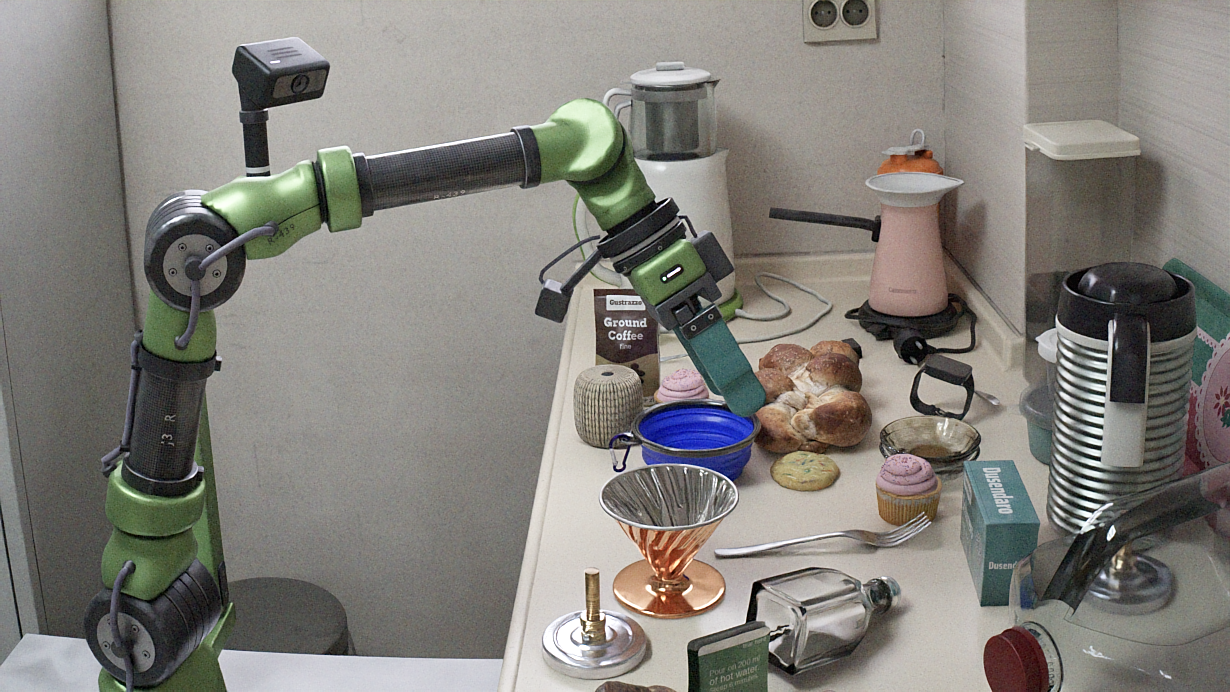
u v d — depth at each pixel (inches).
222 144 75.13
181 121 75.50
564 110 36.59
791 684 31.56
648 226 34.85
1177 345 34.66
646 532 35.74
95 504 68.48
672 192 62.61
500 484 73.61
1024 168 52.25
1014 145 53.73
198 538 43.69
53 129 67.10
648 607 36.23
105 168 73.54
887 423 48.33
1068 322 36.87
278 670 45.74
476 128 72.18
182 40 75.08
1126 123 50.52
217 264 33.33
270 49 52.34
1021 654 24.91
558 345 72.28
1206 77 42.17
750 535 40.47
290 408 75.70
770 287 68.09
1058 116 51.68
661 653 33.89
